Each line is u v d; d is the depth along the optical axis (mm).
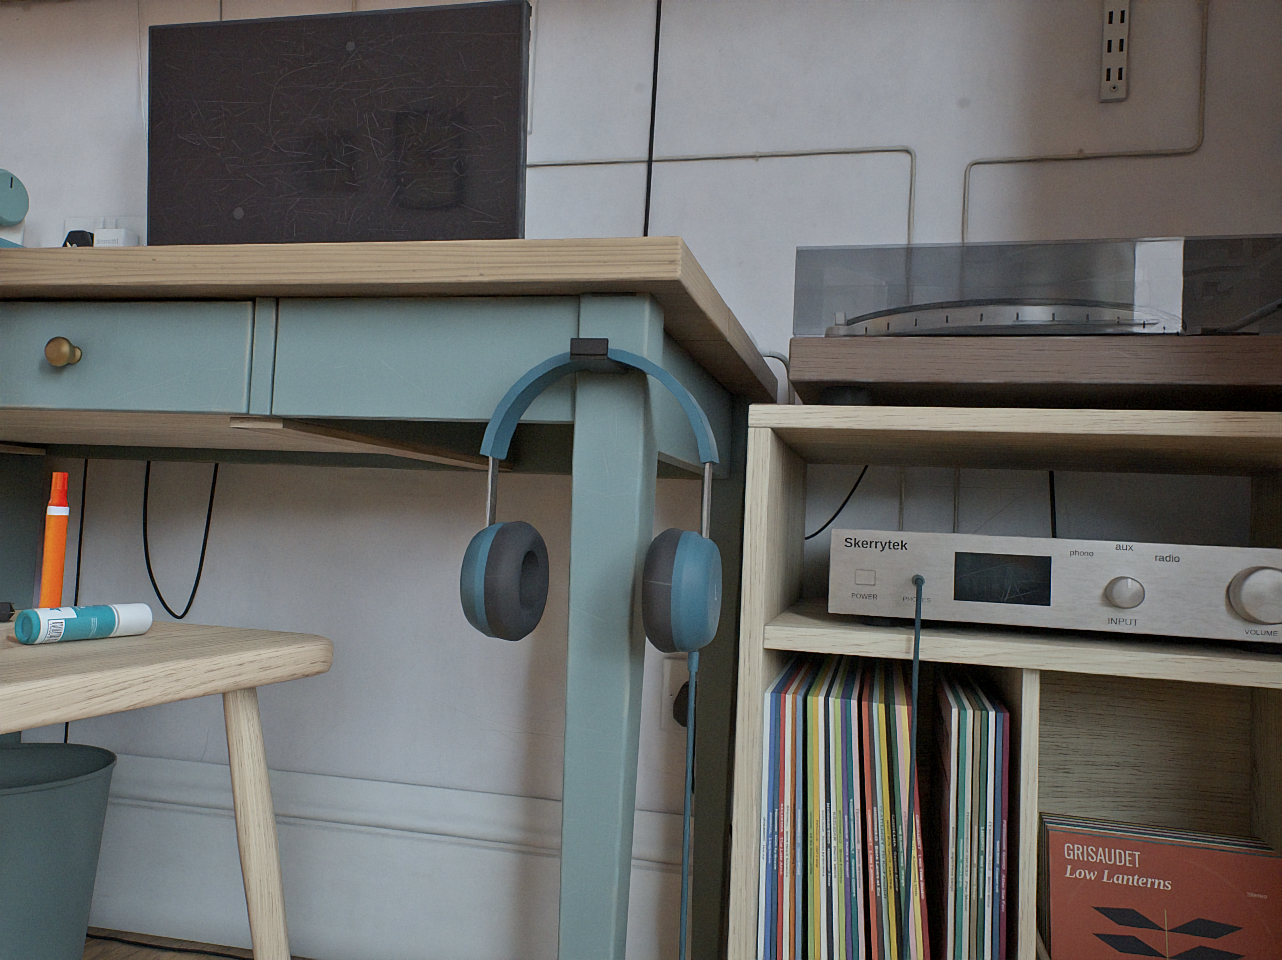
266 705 1363
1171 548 763
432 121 1192
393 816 1285
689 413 618
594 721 656
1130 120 1155
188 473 1413
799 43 1249
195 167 1267
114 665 698
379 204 1209
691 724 619
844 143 1229
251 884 863
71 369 768
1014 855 792
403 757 1313
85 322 767
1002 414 758
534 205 1318
